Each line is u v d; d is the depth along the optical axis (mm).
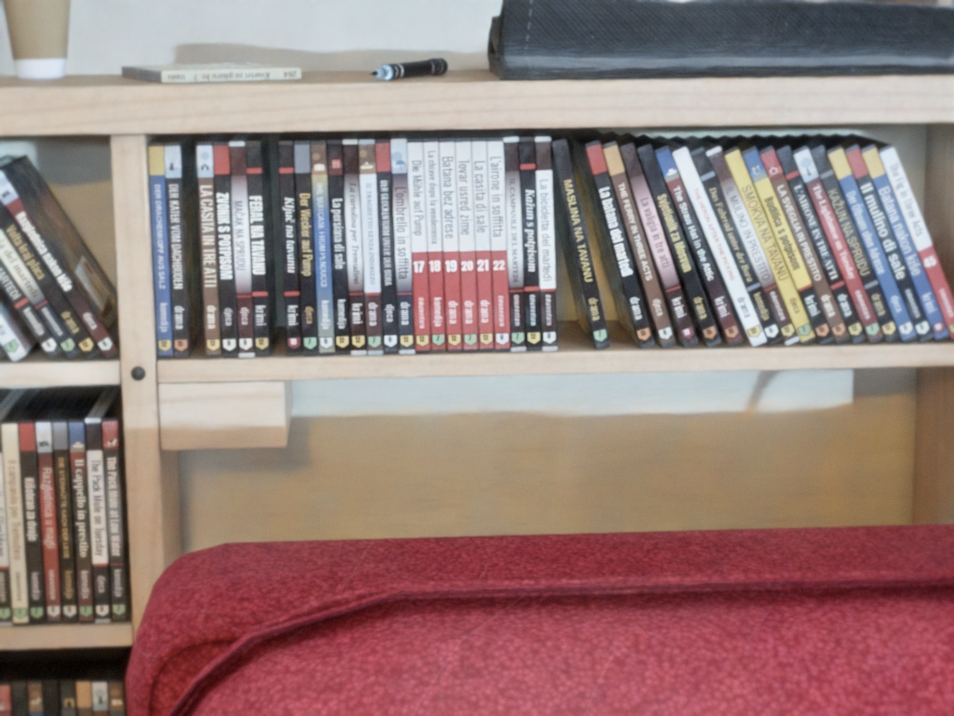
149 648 796
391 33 2291
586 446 1820
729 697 648
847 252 1640
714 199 1624
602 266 1786
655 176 1617
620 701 646
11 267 1601
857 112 1589
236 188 1599
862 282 1649
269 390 1630
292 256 1613
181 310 1618
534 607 692
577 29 1595
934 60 1612
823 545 867
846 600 697
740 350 1645
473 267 1623
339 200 1607
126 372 1613
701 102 1579
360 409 1799
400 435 1807
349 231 1613
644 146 1612
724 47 1622
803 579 699
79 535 1650
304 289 1618
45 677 1682
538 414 1811
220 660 686
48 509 1646
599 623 678
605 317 1796
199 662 786
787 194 1628
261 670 670
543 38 1599
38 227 1598
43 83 1605
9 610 1660
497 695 646
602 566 838
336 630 687
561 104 1572
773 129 1769
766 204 1627
